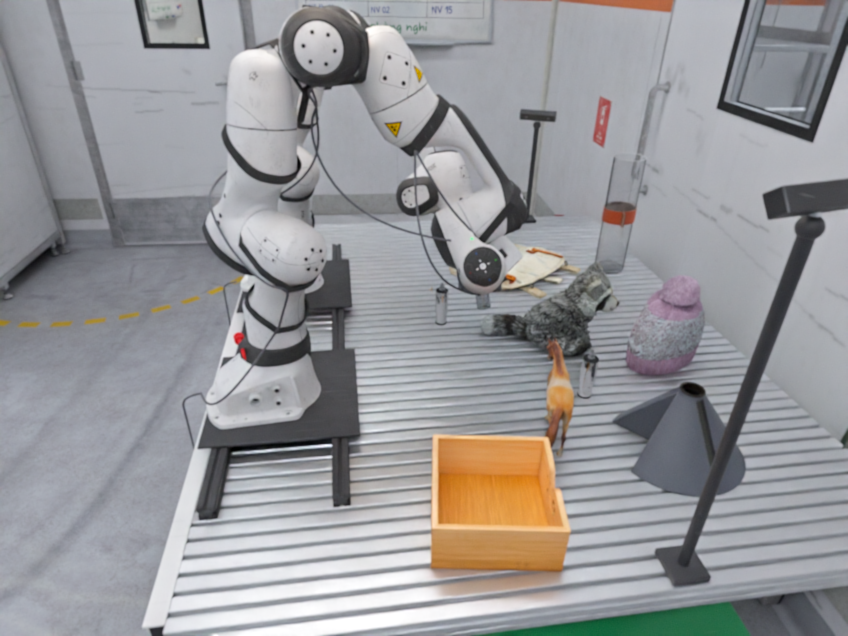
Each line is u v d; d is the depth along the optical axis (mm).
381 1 3255
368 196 3833
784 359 1540
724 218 1774
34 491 1999
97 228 3757
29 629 1578
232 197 947
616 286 1702
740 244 1703
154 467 2107
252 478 1030
